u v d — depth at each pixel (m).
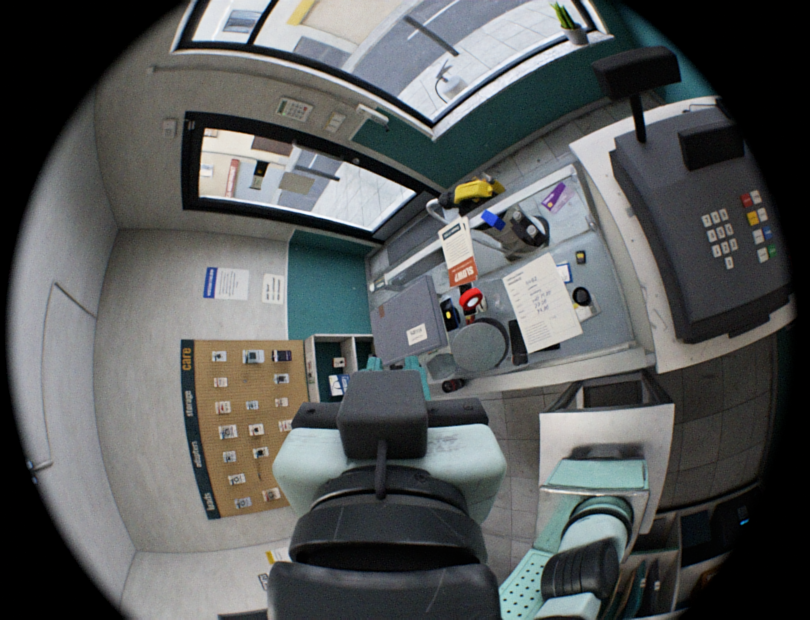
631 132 0.180
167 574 0.492
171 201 1.153
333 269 2.544
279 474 0.076
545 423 0.617
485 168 1.593
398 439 0.078
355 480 0.067
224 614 0.427
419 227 2.209
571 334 0.464
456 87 1.077
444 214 1.964
